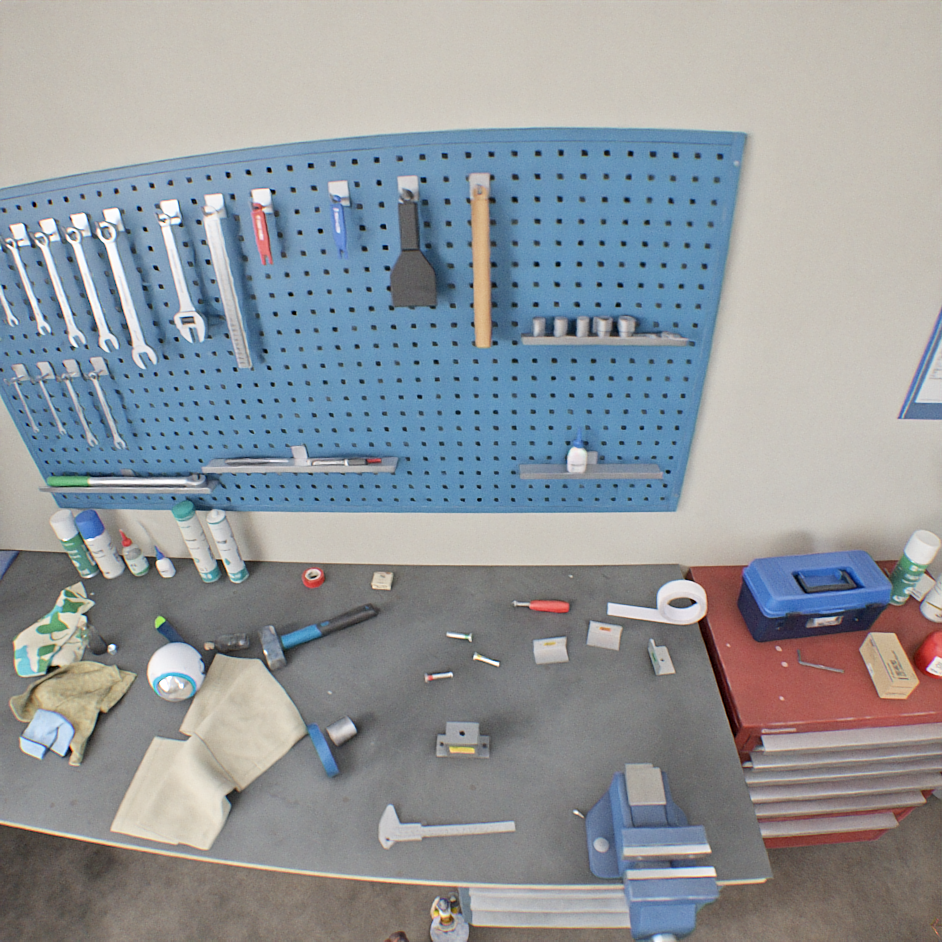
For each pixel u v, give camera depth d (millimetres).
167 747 1037
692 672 1134
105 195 924
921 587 1236
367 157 879
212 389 1159
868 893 1368
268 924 1423
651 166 857
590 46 775
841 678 1091
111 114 858
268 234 932
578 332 1004
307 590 1390
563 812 919
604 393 1112
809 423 1138
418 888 1505
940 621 1175
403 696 1135
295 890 1503
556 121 846
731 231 925
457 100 837
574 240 941
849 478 1214
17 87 829
